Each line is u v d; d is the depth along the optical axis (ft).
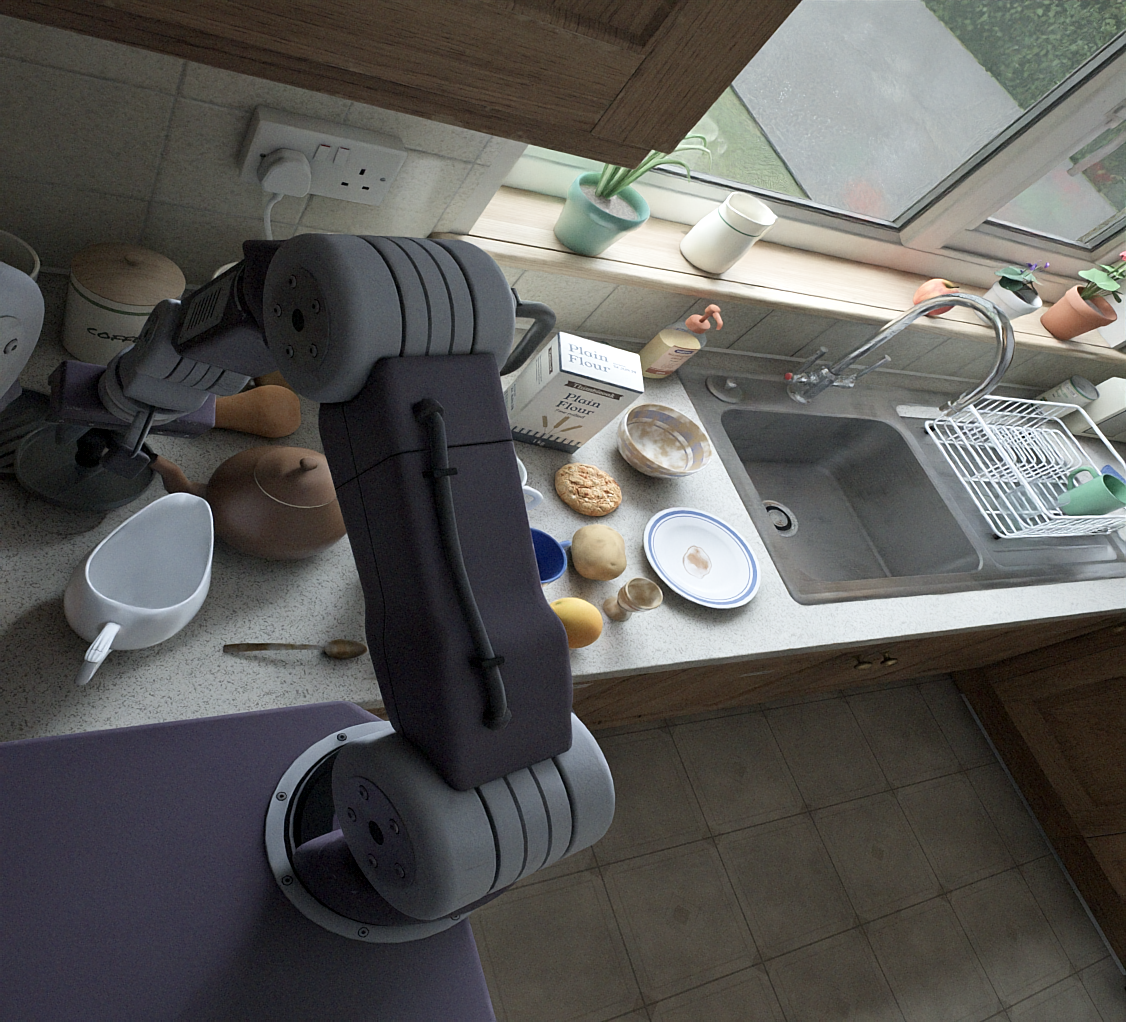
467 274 1.291
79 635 2.392
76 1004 1.350
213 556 2.881
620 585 3.602
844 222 4.917
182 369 1.923
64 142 2.771
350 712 1.814
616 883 5.963
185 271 3.430
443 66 1.761
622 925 5.810
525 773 1.355
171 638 2.665
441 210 3.434
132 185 2.986
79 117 2.701
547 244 3.842
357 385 1.252
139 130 2.791
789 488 5.437
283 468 2.700
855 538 5.437
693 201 4.368
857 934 6.573
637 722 6.181
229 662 2.700
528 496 3.665
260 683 2.705
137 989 1.393
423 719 1.287
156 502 2.532
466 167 3.253
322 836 1.596
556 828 1.363
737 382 4.858
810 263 4.904
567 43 1.776
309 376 1.295
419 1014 1.548
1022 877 7.656
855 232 4.983
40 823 1.465
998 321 4.069
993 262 5.598
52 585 2.600
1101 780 7.459
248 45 1.692
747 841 6.622
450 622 1.257
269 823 1.617
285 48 1.646
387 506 1.273
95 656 2.211
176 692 2.579
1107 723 7.421
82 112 2.687
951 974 6.737
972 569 4.900
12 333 0.960
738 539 4.011
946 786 7.894
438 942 1.631
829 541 5.303
